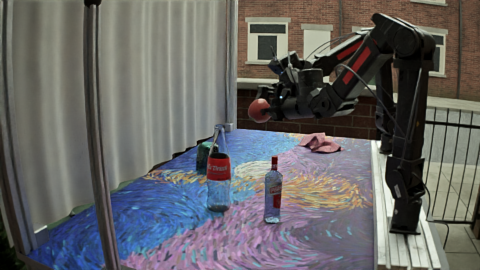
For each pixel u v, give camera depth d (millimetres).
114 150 986
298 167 1219
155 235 746
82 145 848
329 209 887
